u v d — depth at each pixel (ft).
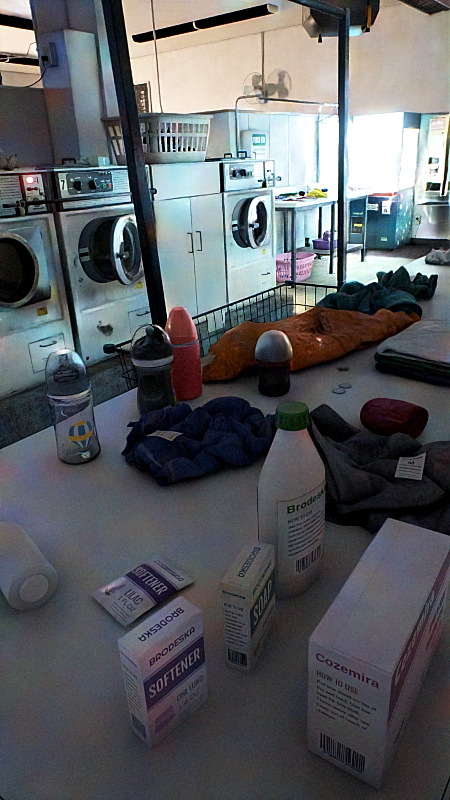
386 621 1.290
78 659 1.688
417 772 1.338
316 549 1.878
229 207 12.846
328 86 27.231
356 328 4.293
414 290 5.526
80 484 2.620
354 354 4.149
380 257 24.477
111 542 2.204
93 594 1.915
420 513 2.213
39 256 8.985
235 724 1.471
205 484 2.569
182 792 1.320
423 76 24.671
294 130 21.572
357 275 21.070
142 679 1.320
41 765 1.396
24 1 21.373
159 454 2.630
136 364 3.082
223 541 2.178
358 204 26.102
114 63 4.451
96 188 9.624
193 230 11.960
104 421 3.257
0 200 8.377
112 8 4.269
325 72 27.093
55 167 9.188
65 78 11.062
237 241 13.343
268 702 1.526
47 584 1.879
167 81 32.563
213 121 18.717
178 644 1.385
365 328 4.281
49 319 9.530
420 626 1.348
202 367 4.039
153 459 2.587
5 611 1.887
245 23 26.415
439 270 6.904
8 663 1.687
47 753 1.423
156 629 1.368
